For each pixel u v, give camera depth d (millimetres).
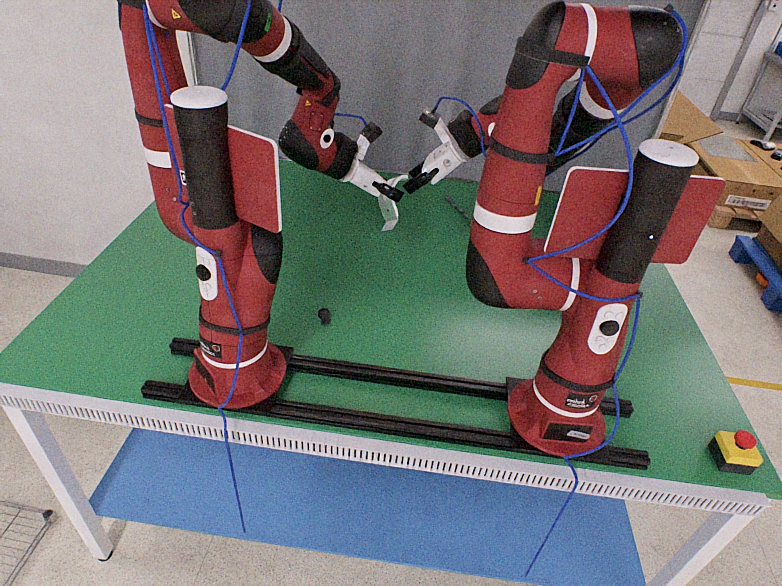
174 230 1034
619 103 836
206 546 1751
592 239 797
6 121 2312
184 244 1589
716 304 3102
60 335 1243
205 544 1756
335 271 1537
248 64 1923
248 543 1771
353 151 1245
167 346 1242
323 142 1182
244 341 1014
